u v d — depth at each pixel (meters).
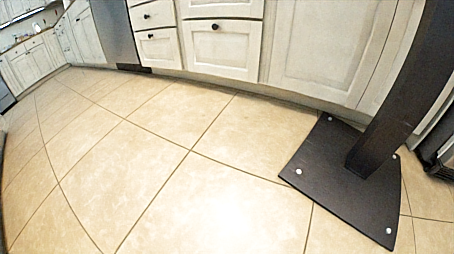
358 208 0.345
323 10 0.388
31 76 1.189
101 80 1.098
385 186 0.382
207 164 0.499
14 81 0.897
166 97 0.813
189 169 0.482
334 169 0.459
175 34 0.684
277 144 0.566
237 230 0.344
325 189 0.408
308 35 0.470
